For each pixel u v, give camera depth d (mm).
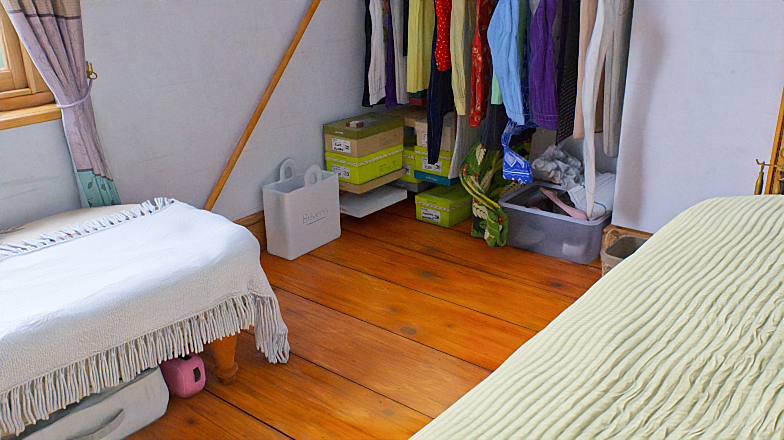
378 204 3092
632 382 673
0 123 1979
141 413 1814
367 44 3027
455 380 2017
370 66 2903
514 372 731
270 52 2732
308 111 2961
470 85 2888
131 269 1705
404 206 3373
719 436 582
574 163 2860
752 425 591
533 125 2781
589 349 742
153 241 1865
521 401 669
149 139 2395
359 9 3074
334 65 3025
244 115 2696
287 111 2867
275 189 2851
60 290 1612
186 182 2552
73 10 1979
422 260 2790
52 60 1973
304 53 2873
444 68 2845
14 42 2094
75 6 1982
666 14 2338
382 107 3340
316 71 2948
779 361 682
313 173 3018
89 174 2149
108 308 1573
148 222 2005
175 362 1921
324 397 1951
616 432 606
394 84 3089
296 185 2947
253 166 2786
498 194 3064
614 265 2423
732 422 603
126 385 1770
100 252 1809
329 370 2076
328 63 2994
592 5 2356
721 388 654
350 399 1940
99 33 2180
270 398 1950
